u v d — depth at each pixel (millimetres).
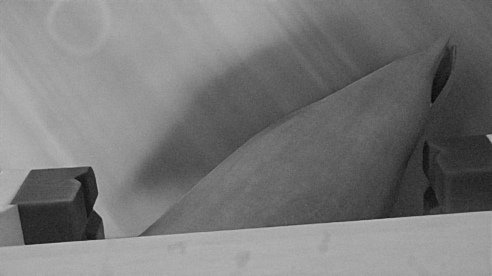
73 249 93
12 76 163
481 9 162
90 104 162
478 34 161
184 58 162
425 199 146
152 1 164
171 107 161
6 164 160
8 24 165
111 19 164
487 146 135
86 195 140
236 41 163
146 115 161
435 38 161
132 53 163
